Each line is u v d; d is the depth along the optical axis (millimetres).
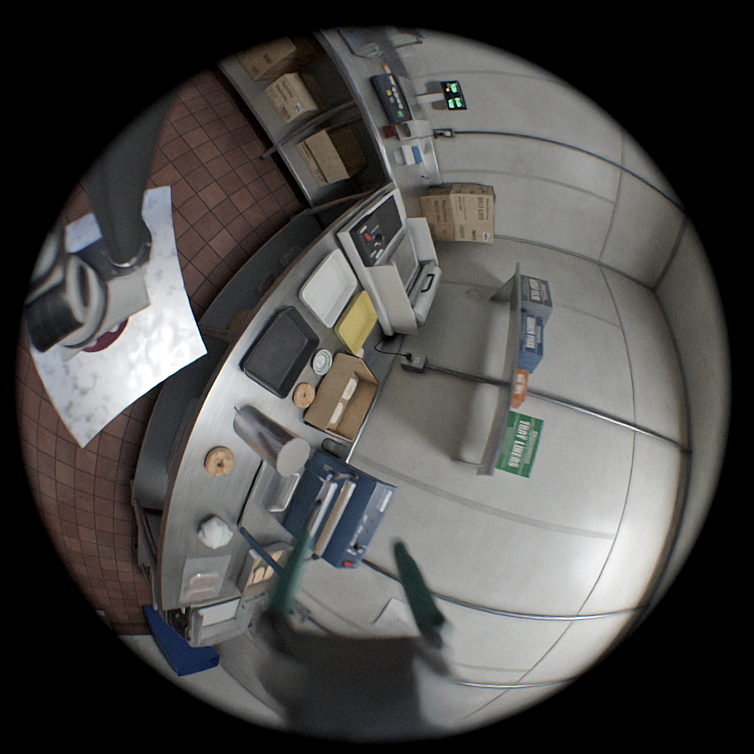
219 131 362
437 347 1054
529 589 416
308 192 998
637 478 367
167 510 309
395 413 979
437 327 1108
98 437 417
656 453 331
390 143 610
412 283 1048
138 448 671
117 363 211
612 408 570
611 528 353
